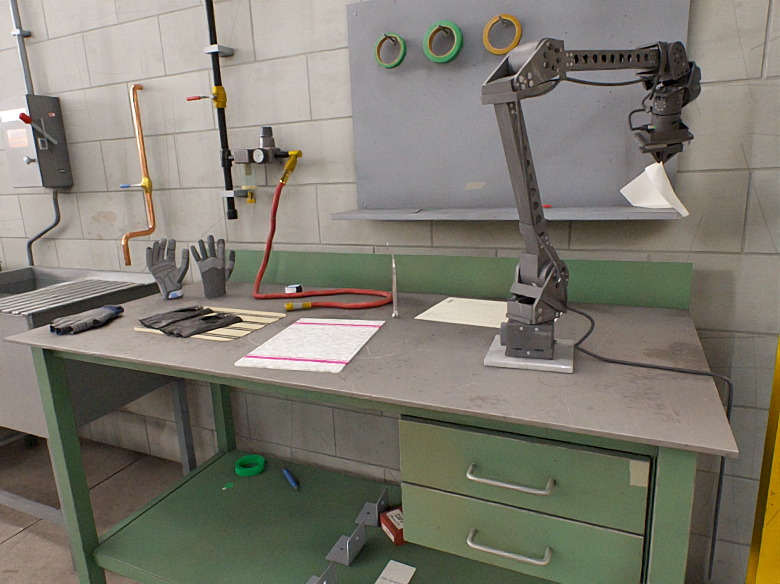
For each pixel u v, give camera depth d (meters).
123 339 1.306
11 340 1.349
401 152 1.602
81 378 1.680
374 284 1.704
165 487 2.218
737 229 1.302
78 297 1.682
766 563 1.094
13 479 2.332
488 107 1.465
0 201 2.523
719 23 1.225
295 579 1.391
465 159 1.525
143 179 2.026
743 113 1.244
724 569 1.500
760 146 1.245
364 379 0.989
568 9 1.330
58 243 2.413
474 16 1.427
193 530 1.603
